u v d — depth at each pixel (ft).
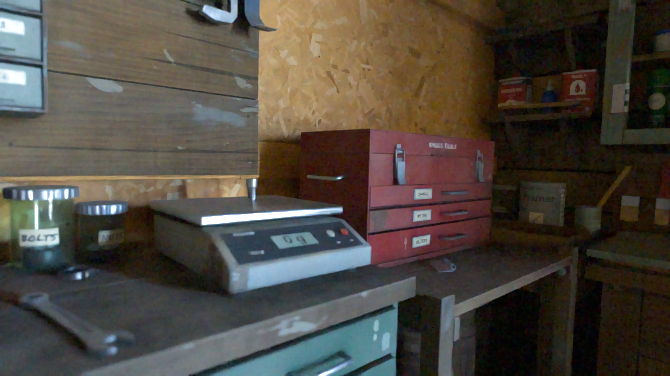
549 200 4.957
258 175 3.255
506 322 5.794
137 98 2.542
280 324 1.518
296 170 3.508
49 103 2.237
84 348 1.228
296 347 1.633
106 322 1.421
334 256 1.974
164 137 2.668
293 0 3.524
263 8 3.328
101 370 1.114
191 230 1.917
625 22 4.167
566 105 4.754
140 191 2.769
